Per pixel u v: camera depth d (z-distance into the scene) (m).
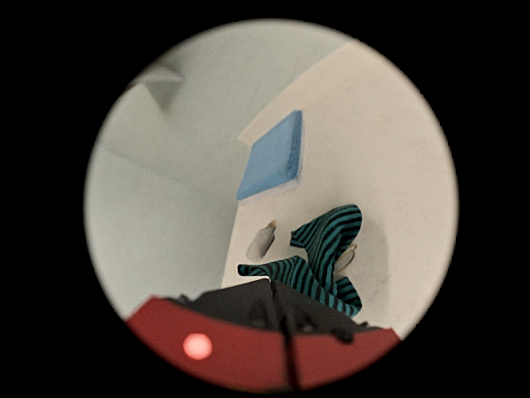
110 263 0.556
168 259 0.880
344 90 0.295
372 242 0.147
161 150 0.701
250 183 0.349
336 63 0.263
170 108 0.450
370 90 0.222
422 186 0.116
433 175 0.105
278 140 0.339
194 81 0.356
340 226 0.162
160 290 0.763
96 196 0.560
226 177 0.930
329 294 0.125
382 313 0.102
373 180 0.174
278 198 0.335
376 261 0.135
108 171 0.648
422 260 0.094
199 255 1.066
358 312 0.114
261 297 0.057
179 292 0.857
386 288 0.113
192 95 0.408
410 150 0.137
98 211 0.561
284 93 0.386
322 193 0.240
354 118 0.239
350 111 0.254
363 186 0.184
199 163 0.809
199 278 1.006
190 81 0.353
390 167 0.157
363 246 0.154
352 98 0.261
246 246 0.360
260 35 0.225
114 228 0.639
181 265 0.938
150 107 0.425
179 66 0.291
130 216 0.747
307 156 0.313
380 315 0.103
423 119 0.121
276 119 0.485
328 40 0.213
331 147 0.263
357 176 0.197
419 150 0.125
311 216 0.239
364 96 0.232
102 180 0.606
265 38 0.234
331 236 0.151
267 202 0.366
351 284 0.144
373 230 0.152
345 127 0.251
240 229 0.424
